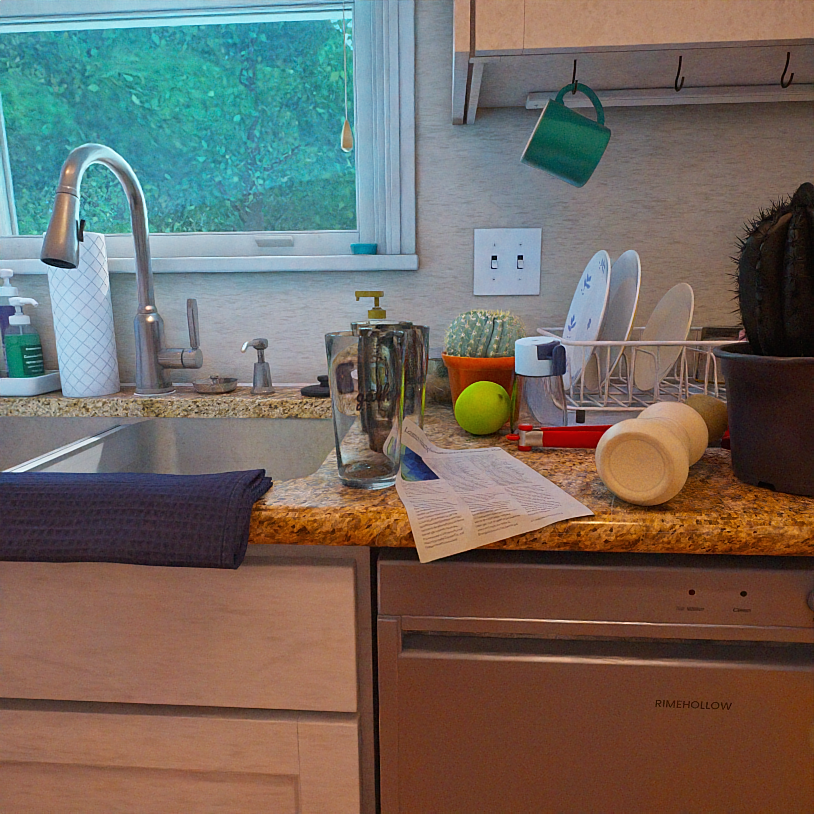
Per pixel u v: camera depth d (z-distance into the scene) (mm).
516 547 490
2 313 1069
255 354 1133
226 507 481
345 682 543
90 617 548
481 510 495
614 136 1014
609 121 1010
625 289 876
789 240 492
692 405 617
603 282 857
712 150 1008
